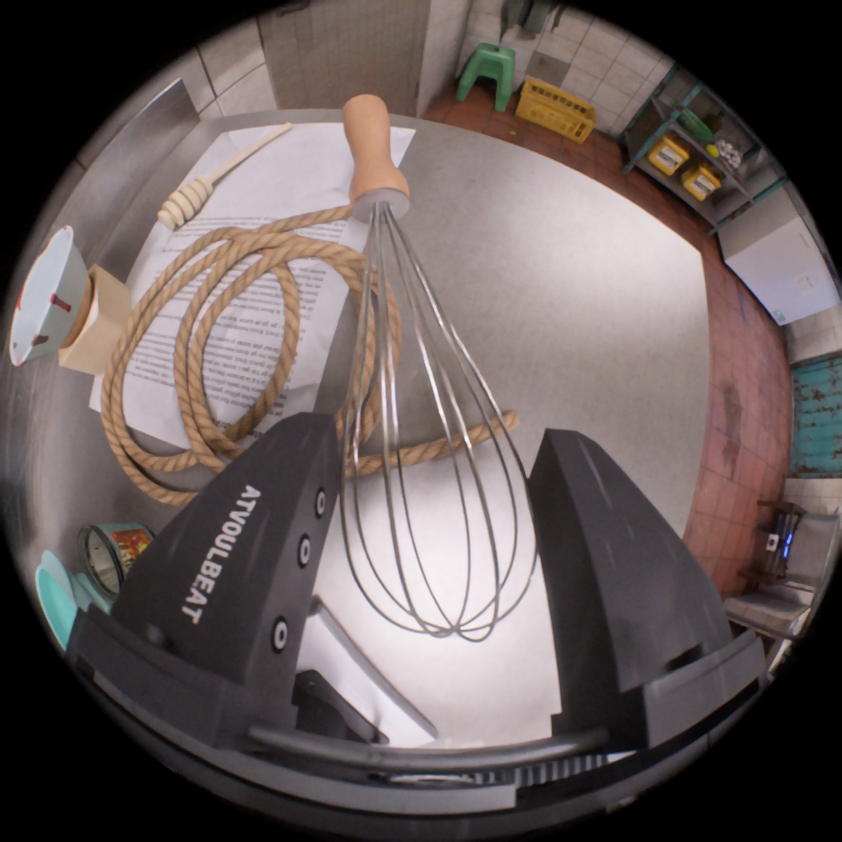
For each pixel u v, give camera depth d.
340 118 0.205
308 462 0.073
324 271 0.191
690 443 0.208
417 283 0.196
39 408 0.141
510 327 0.199
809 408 1.060
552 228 0.210
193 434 0.159
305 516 0.068
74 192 0.090
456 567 0.184
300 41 0.228
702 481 1.086
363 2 0.214
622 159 1.226
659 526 0.061
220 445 0.158
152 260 0.180
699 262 0.229
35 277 0.077
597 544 0.058
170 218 0.161
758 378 1.198
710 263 1.224
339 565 0.178
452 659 0.178
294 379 0.184
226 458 0.176
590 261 0.211
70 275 0.086
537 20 0.509
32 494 0.129
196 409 0.163
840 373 0.696
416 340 0.193
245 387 0.181
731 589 1.079
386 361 0.180
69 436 0.160
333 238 0.193
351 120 0.103
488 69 0.898
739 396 1.157
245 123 0.198
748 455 1.140
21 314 0.073
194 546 0.051
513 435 0.194
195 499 0.060
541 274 0.205
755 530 1.122
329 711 0.143
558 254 0.208
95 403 0.166
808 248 0.534
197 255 0.184
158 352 0.176
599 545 0.058
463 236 0.202
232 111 0.246
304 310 0.188
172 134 0.169
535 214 0.210
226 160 0.192
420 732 0.156
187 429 0.160
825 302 0.662
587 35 0.528
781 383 1.243
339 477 0.099
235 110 0.249
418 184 0.203
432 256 0.199
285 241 0.175
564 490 0.073
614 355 0.205
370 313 0.183
